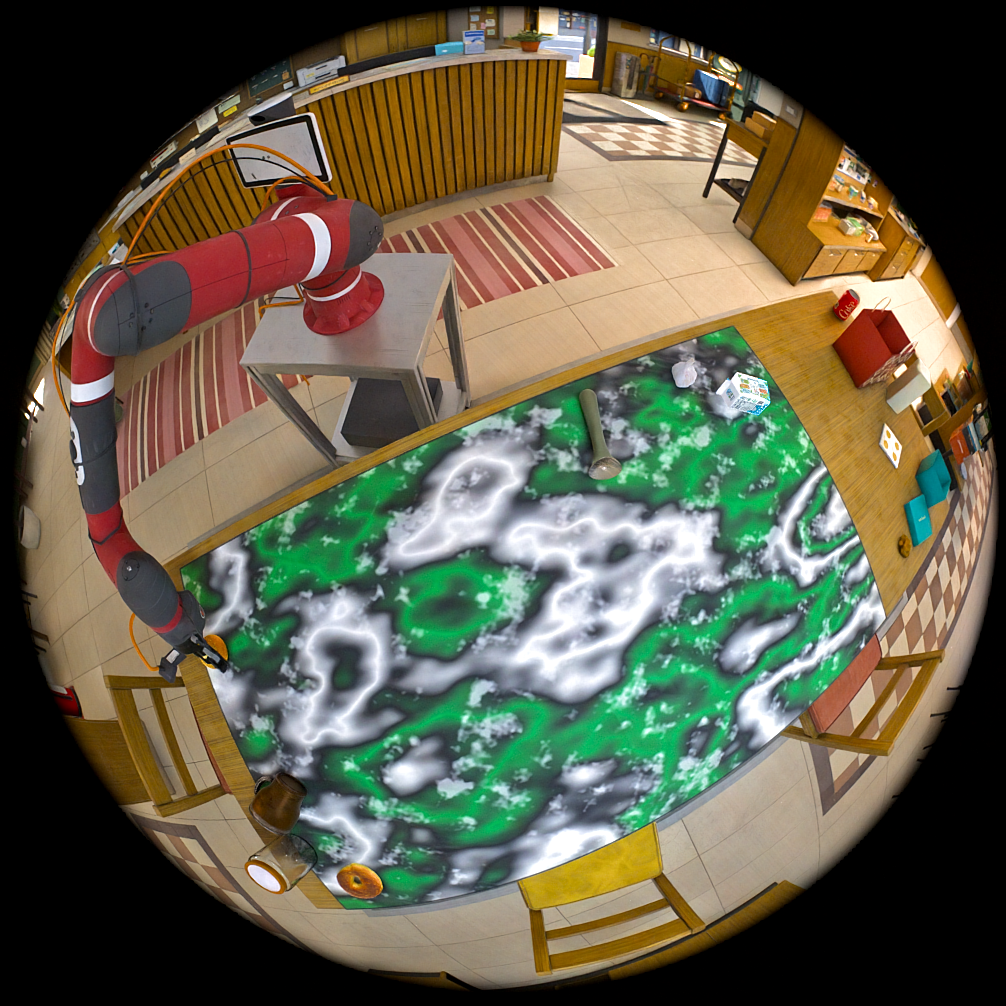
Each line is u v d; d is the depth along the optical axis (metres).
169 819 1.047
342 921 0.981
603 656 0.701
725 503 0.784
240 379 1.754
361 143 1.438
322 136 1.282
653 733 0.656
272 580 0.735
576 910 1.060
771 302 1.942
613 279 1.927
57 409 1.812
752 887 0.994
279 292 0.932
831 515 0.776
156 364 1.830
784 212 1.690
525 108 1.562
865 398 0.881
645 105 3.010
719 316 1.871
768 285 1.988
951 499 1.592
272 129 0.382
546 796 0.623
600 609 0.726
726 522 0.772
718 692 0.674
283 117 0.370
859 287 2.117
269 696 0.667
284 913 0.936
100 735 0.817
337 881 0.524
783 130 1.149
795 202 1.550
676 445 0.820
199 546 0.752
